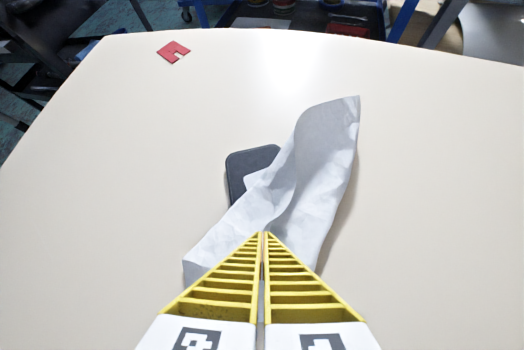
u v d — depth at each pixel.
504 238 0.176
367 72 0.296
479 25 0.530
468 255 0.176
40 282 0.220
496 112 0.239
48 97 0.711
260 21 0.748
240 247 0.126
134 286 0.208
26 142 0.341
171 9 2.013
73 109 0.357
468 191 0.202
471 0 0.703
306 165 0.216
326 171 0.206
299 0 0.805
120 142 0.299
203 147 0.272
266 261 0.106
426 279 0.175
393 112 0.260
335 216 0.215
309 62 0.318
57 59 0.470
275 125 0.272
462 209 0.196
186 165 0.264
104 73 0.392
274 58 0.331
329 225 0.188
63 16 0.481
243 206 0.212
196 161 0.265
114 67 0.395
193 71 0.343
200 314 0.067
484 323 0.150
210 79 0.327
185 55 0.369
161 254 0.220
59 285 0.216
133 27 1.968
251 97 0.298
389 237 0.197
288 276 0.090
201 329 0.054
